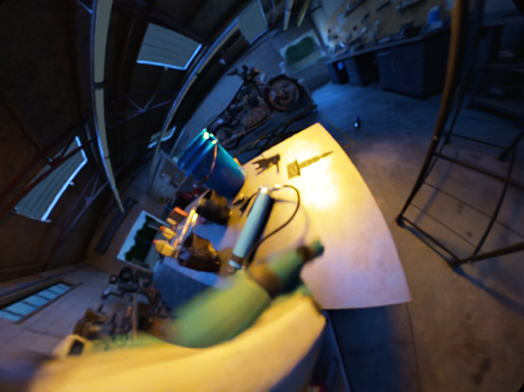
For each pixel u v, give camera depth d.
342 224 0.253
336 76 2.496
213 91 2.984
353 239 0.216
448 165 0.382
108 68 0.756
